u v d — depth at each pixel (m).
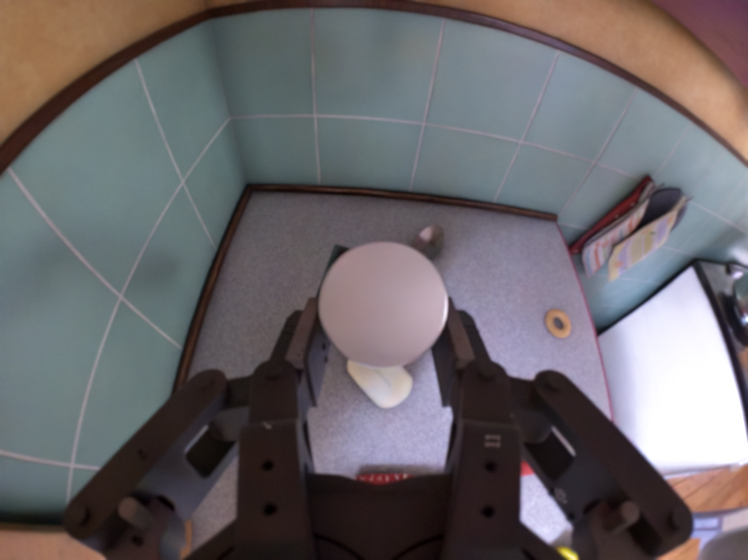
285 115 0.376
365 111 0.369
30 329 0.112
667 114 0.274
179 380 0.296
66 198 0.137
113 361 0.198
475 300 0.396
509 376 0.077
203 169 0.332
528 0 0.218
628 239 0.465
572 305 0.402
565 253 0.459
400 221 0.466
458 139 0.395
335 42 0.287
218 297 0.374
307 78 0.328
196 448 0.071
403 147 0.416
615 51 0.235
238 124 0.384
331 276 0.091
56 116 0.106
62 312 0.142
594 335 0.375
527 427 0.069
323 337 0.106
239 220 0.444
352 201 0.484
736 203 0.350
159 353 0.270
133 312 0.228
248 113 0.369
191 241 0.328
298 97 0.352
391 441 0.295
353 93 0.347
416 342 0.090
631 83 0.256
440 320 0.091
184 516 0.053
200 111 0.294
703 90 0.216
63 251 0.141
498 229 0.474
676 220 0.440
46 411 0.117
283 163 0.448
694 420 0.438
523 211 0.488
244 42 0.279
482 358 0.085
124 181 0.197
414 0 0.243
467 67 0.302
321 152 0.430
